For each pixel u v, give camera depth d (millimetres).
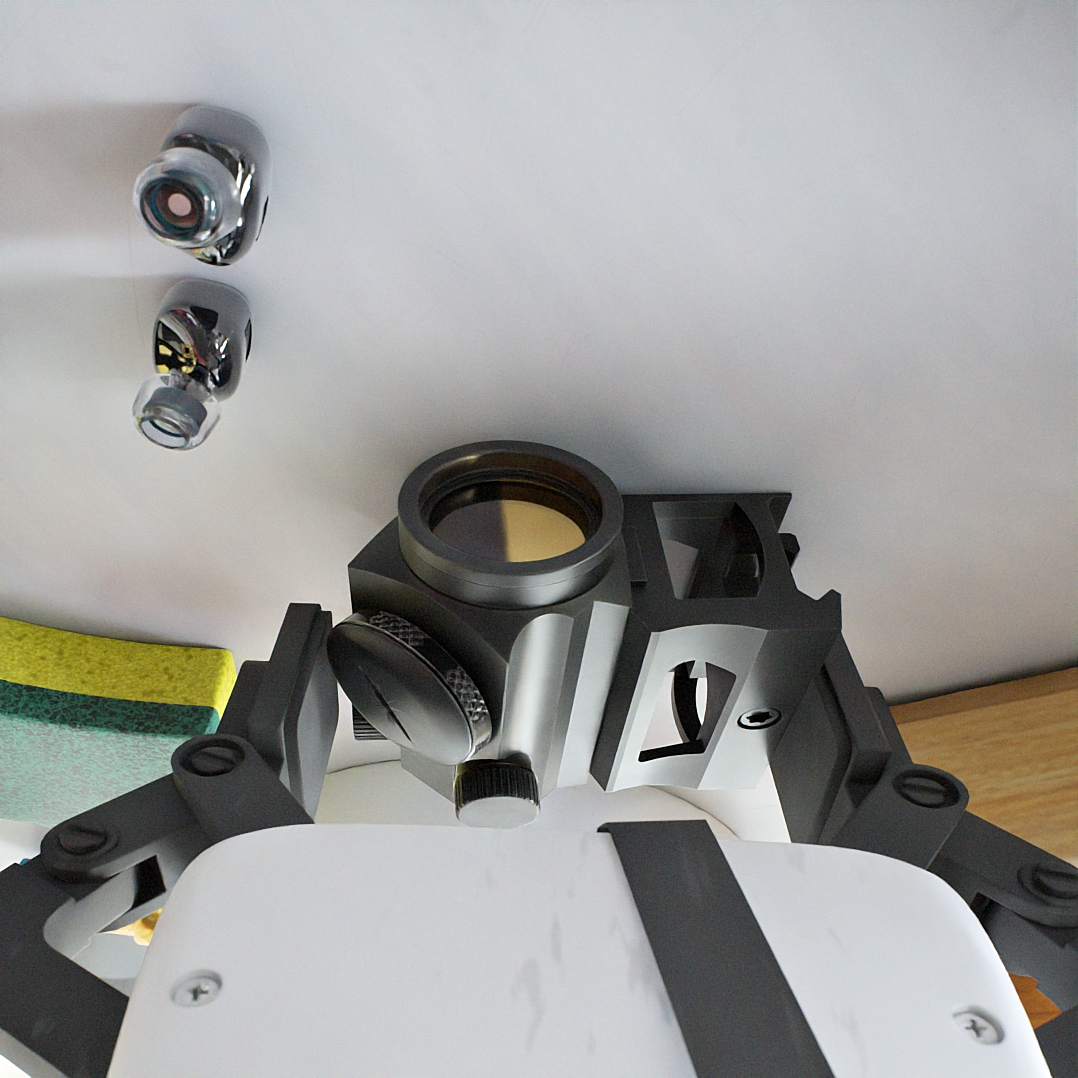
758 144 136
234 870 131
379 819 265
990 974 121
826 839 172
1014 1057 112
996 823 207
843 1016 113
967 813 160
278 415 179
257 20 127
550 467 171
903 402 169
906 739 228
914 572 202
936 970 120
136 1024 113
